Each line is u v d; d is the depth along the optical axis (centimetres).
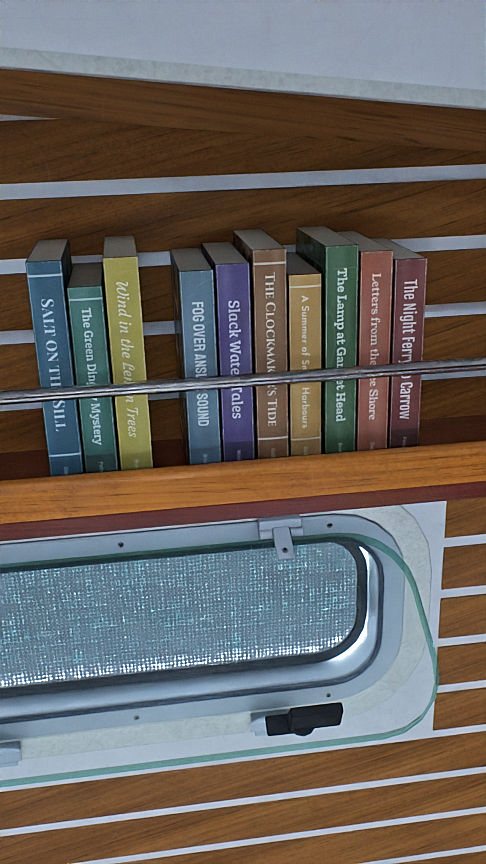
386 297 62.5
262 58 34.8
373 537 81.4
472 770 94.5
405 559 83.0
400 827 95.5
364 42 34.7
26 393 58.5
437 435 74.2
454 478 64.7
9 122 64.6
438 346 75.9
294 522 78.2
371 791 93.0
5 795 86.3
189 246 69.8
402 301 62.9
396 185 70.4
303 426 65.4
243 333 62.0
